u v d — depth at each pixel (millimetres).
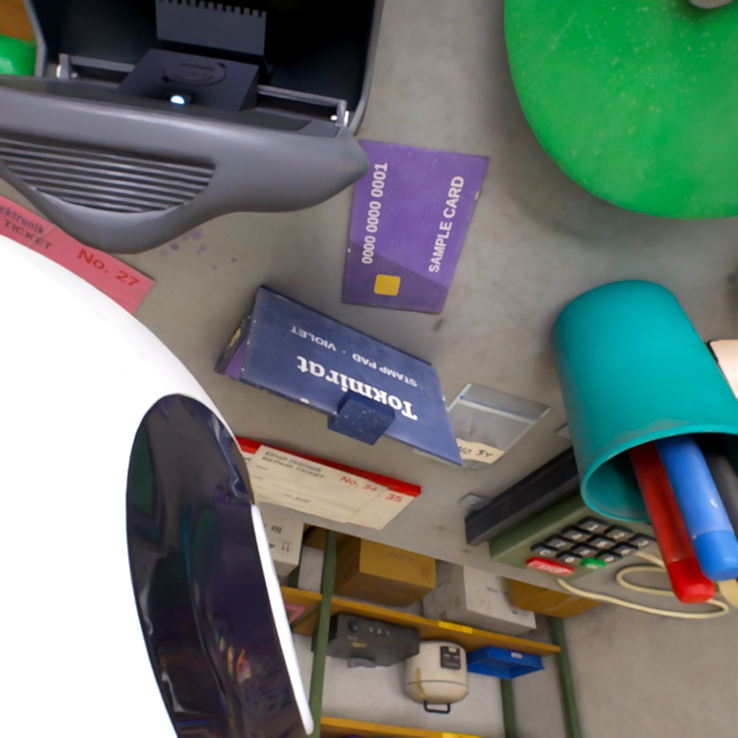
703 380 212
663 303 247
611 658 1986
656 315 240
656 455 236
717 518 190
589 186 208
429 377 294
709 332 284
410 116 208
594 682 2014
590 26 174
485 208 235
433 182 226
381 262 258
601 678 1993
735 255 247
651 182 208
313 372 236
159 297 283
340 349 264
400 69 195
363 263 259
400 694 2180
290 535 1974
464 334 293
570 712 2013
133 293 281
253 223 246
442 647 2026
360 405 221
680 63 184
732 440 233
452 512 447
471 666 2274
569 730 1987
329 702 2038
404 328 292
